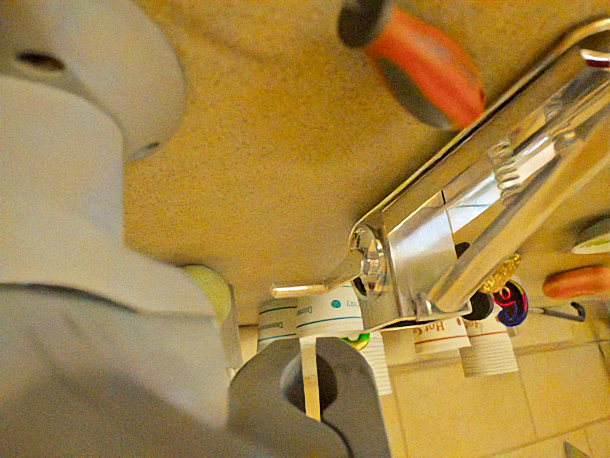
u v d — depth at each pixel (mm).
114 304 124
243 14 134
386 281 292
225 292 367
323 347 231
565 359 1230
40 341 90
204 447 57
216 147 204
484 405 1024
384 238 293
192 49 144
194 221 286
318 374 227
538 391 1131
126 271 122
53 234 107
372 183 267
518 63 175
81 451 57
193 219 283
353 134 210
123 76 127
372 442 158
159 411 68
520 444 1039
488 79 182
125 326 116
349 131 206
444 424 949
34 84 115
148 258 135
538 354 1180
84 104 126
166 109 151
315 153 222
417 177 268
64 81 116
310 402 814
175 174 223
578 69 158
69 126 119
